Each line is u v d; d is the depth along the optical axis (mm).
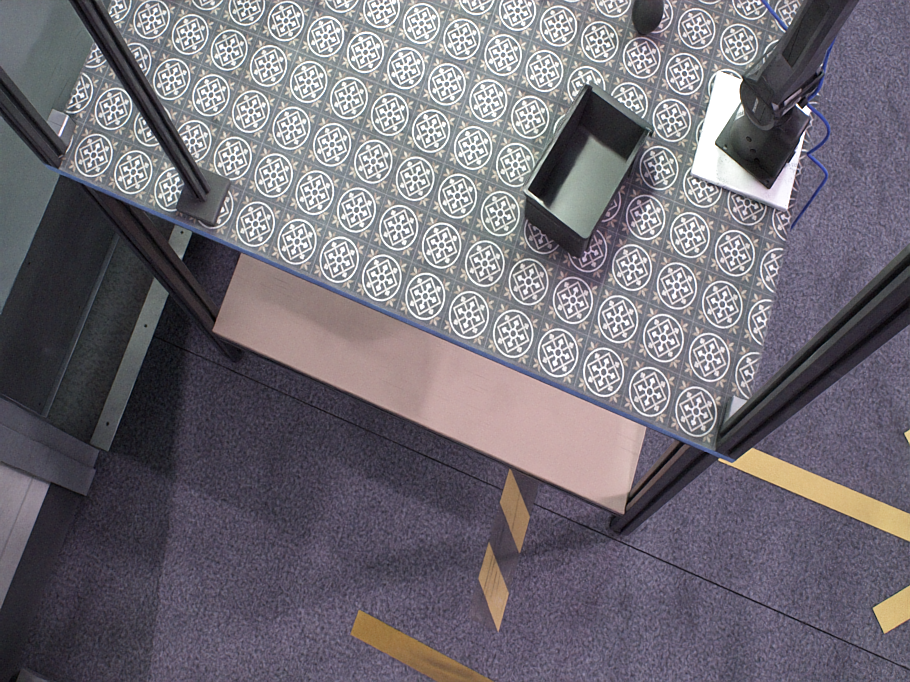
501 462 1862
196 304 1790
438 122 1271
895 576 1982
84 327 2156
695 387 1175
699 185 1240
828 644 1952
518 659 1959
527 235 1229
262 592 2004
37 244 1907
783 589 1981
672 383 1177
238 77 1295
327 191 1251
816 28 976
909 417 2062
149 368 2129
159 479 2068
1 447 1687
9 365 1926
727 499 2029
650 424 1169
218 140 1272
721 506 2025
